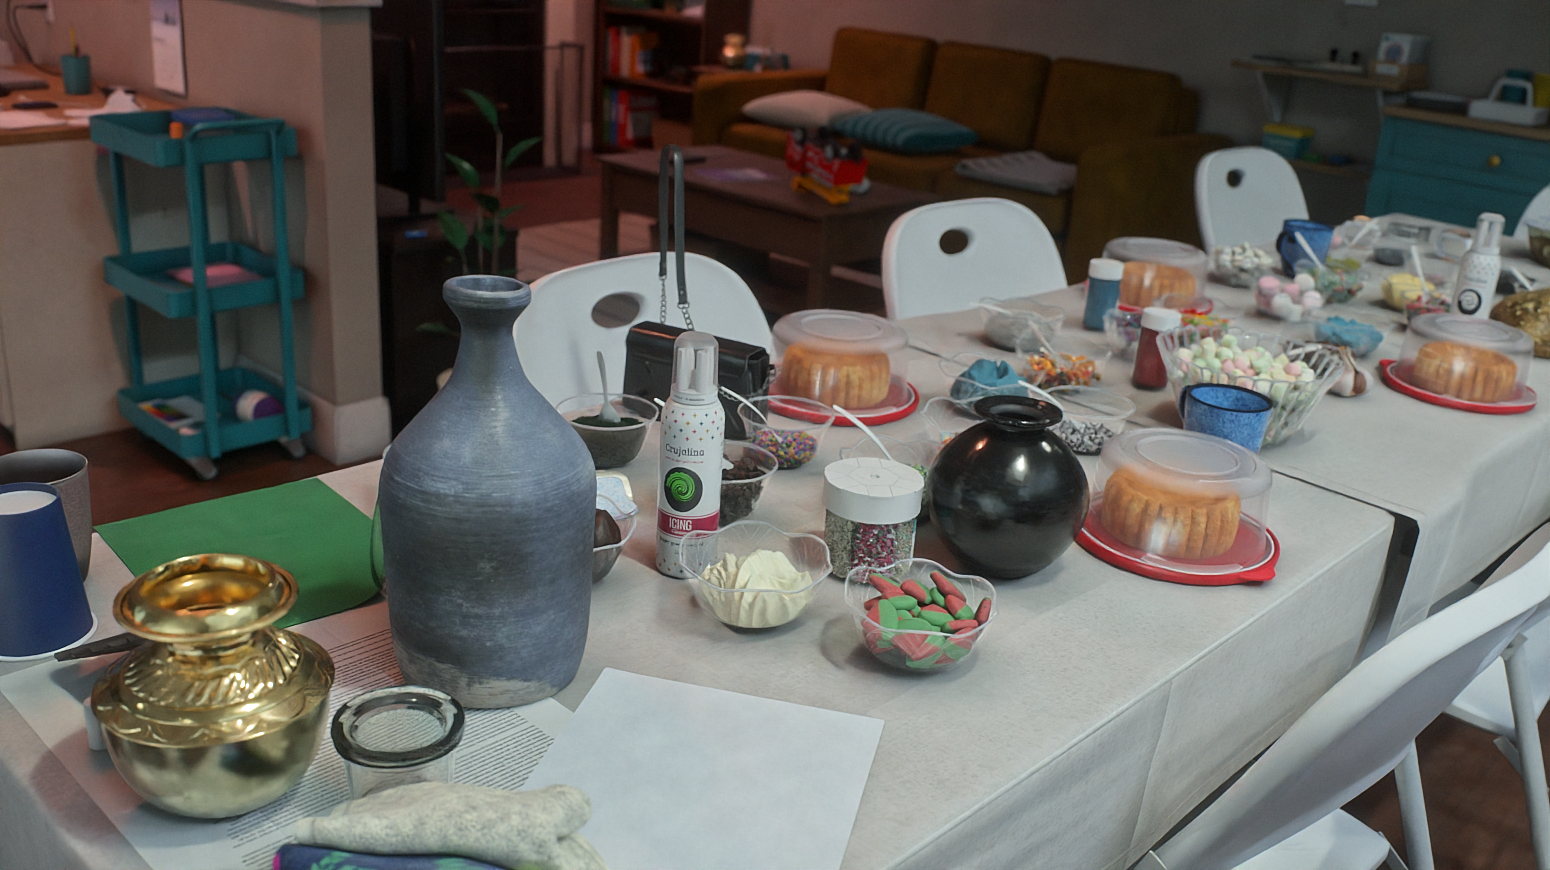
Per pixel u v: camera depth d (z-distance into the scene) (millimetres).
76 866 812
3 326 3084
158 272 3235
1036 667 1096
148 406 3275
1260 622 1214
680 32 7089
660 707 1003
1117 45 5435
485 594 934
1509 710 1694
